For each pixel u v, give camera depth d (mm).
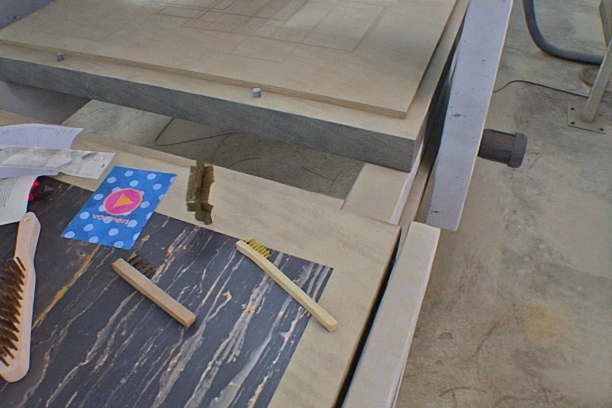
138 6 1450
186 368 573
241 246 697
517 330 1597
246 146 2412
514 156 1212
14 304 609
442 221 1152
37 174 833
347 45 1186
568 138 2379
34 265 700
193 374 567
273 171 2261
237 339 601
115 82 1162
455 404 1422
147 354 588
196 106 1102
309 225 743
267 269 668
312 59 1136
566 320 1613
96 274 684
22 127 980
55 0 1621
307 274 673
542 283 1734
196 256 704
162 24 1333
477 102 944
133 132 2544
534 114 2545
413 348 1570
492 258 1832
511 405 1408
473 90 937
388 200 921
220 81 1106
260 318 623
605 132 2396
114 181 836
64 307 643
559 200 2050
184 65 1141
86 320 627
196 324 619
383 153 972
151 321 624
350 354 582
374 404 552
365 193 938
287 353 585
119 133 2544
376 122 967
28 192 779
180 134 2510
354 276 669
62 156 896
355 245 710
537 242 1881
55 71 1230
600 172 2178
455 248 1878
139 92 1150
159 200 795
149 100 1154
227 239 726
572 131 2423
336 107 1012
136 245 723
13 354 564
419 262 705
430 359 1537
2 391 553
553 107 2592
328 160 2307
